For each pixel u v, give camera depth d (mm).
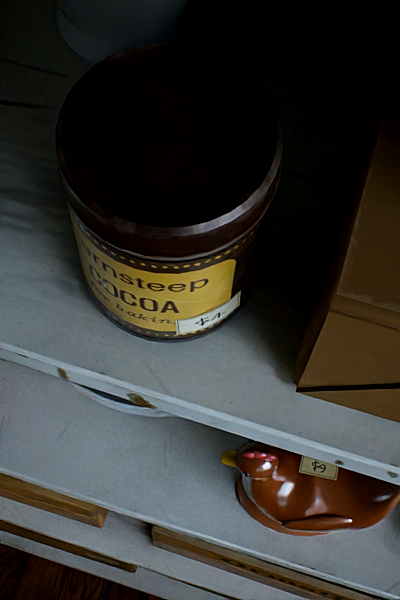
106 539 1024
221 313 358
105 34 398
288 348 373
